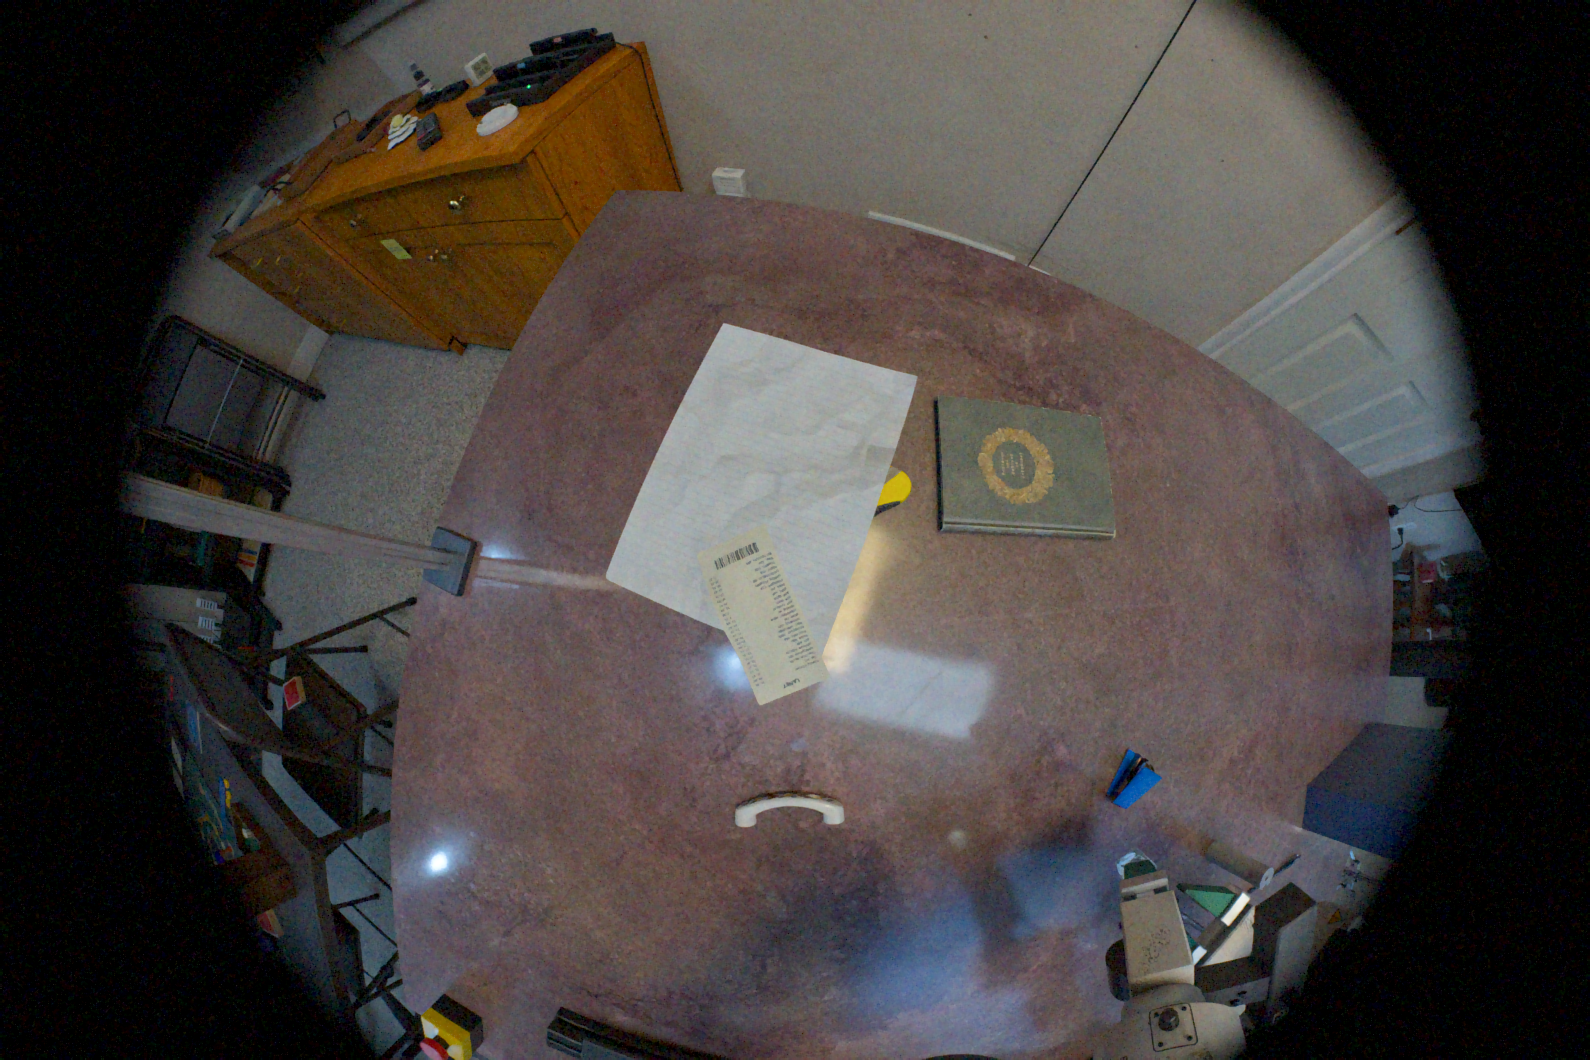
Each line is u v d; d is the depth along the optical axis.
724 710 0.332
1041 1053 0.233
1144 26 0.229
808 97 0.545
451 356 1.195
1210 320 0.651
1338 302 0.392
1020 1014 0.254
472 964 0.254
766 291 0.412
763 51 0.463
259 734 0.301
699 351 0.396
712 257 0.422
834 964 0.279
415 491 1.093
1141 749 0.320
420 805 0.298
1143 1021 0.084
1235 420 0.396
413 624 0.339
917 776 0.321
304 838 0.270
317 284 0.714
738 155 0.708
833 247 0.426
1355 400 0.531
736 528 0.354
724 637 0.344
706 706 0.333
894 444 0.370
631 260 0.423
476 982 0.247
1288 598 0.348
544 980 0.259
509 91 0.366
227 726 0.238
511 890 0.285
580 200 0.538
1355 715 0.306
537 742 0.321
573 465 0.373
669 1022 0.255
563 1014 0.240
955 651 0.343
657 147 0.646
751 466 0.371
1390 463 0.560
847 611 0.349
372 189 0.401
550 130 0.401
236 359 0.739
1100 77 0.337
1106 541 0.362
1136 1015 0.090
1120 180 0.489
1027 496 0.354
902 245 0.428
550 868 0.294
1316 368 0.556
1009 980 0.268
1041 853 0.302
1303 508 0.374
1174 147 0.377
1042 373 0.397
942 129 0.543
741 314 0.405
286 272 0.591
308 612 0.995
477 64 0.400
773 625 0.339
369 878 0.791
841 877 0.301
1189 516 0.368
